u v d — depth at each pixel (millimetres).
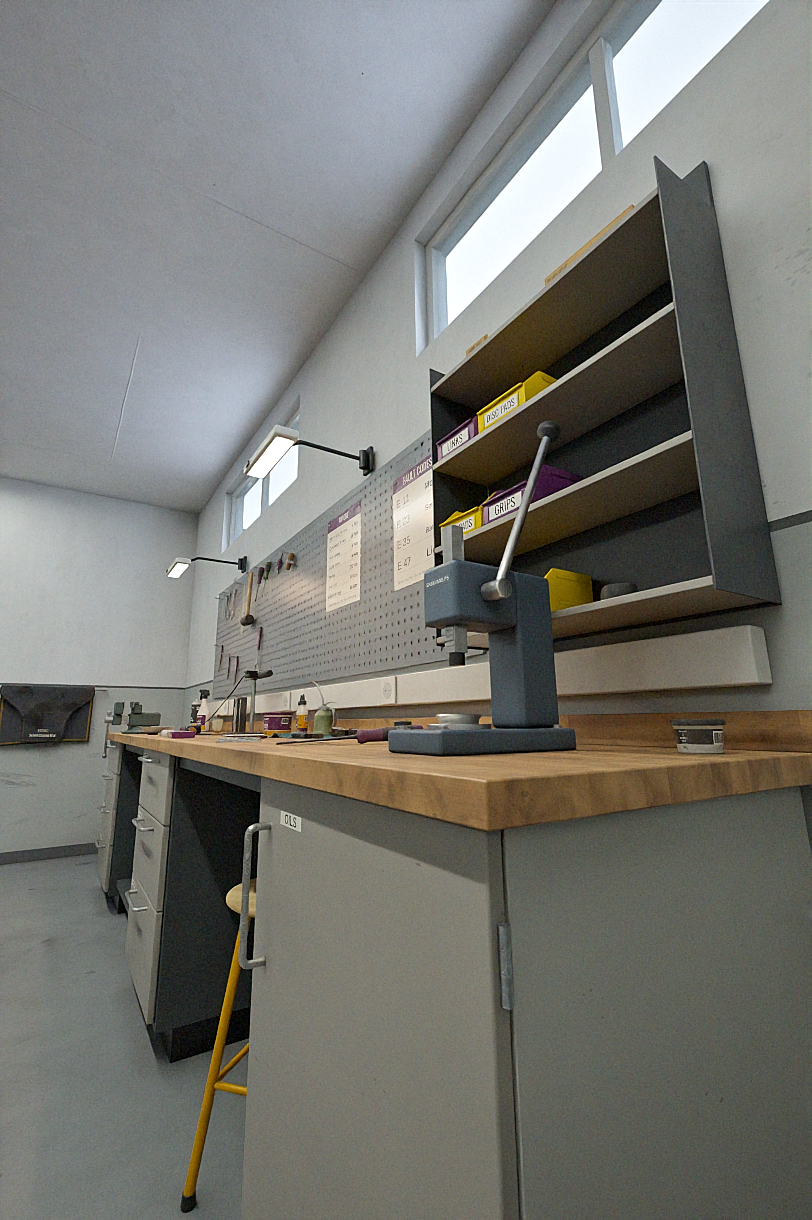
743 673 818
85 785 4085
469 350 1395
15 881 3335
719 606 864
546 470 1090
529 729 825
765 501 869
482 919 452
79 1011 1813
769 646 840
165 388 3095
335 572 2209
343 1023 623
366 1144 558
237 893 1246
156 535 4713
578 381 997
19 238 2140
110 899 2973
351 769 623
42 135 1769
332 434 2444
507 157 1661
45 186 1935
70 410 3306
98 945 2354
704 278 896
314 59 1571
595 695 1100
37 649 4087
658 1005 530
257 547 3248
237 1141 1244
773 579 819
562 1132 442
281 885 821
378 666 1828
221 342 2726
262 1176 762
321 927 695
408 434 1862
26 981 2030
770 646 839
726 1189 531
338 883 670
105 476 4184
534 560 1263
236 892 1253
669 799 553
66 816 3986
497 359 1266
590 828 526
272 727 1903
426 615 885
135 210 2026
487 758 686
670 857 583
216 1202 1087
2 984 2008
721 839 640
